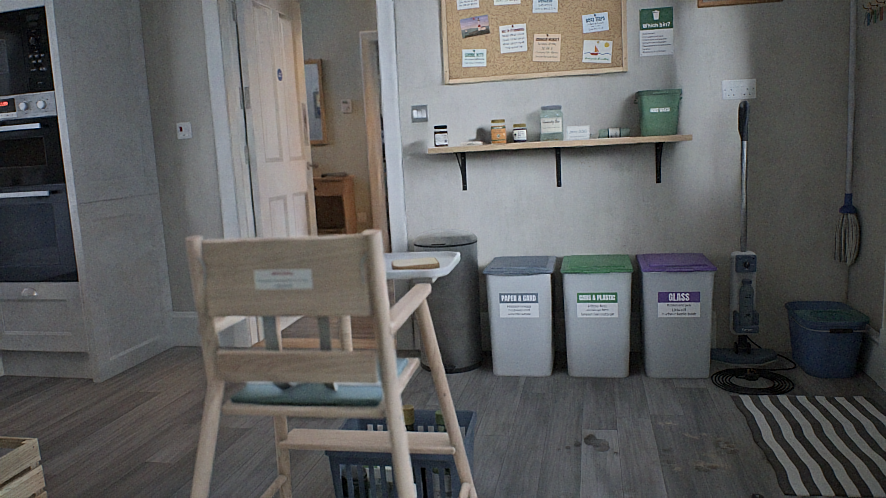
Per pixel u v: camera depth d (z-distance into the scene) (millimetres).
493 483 2056
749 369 2890
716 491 1925
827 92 2905
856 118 2862
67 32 3031
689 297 2773
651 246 3173
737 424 2364
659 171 3071
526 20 3121
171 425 2641
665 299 2796
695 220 3112
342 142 6289
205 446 1278
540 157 3218
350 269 1178
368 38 6069
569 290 2876
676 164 3091
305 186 4408
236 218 3599
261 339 3797
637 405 2593
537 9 3101
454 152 3111
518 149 3235
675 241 3146
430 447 1615
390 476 2023
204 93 3540
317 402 1266
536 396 2749
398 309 1305
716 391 2682
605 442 2290
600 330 2880
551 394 2761
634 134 3110
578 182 3199
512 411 2608
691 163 3076
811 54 2895
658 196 3131
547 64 3132
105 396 3011
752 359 2944
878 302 2681
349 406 1257
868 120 2736
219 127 3533
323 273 1188
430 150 3084
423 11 3227
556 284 3299
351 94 6197
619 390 2760
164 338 3709
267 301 1216
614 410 2559
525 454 2238
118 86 3386
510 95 3203
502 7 3134
